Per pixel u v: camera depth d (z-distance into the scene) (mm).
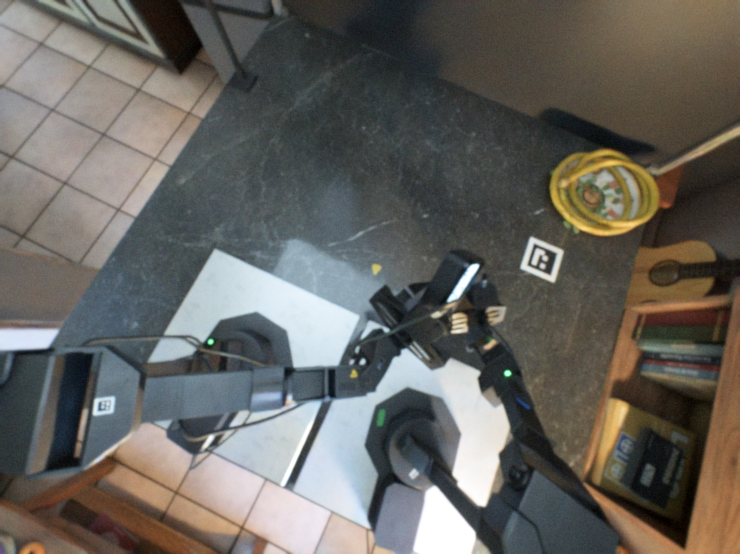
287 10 890
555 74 741
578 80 732
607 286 778
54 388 245
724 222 1309
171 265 728
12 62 1727
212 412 303
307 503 1346
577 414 707
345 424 660
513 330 741
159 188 768
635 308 1137
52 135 1647
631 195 798
